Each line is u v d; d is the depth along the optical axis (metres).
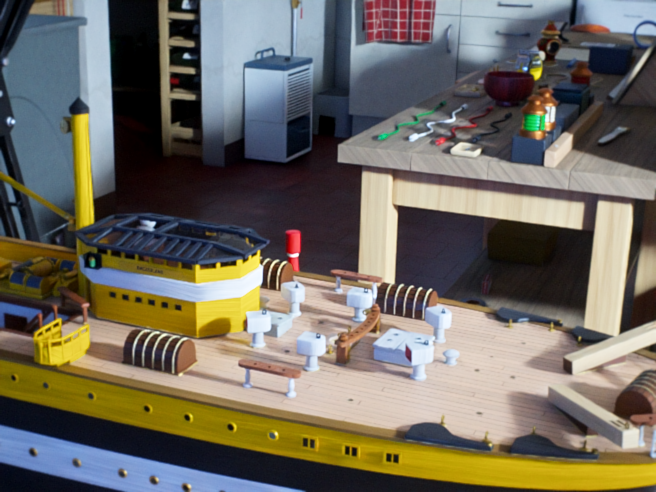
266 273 0.625
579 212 1.908
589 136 2.135
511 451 0.442
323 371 0.518
